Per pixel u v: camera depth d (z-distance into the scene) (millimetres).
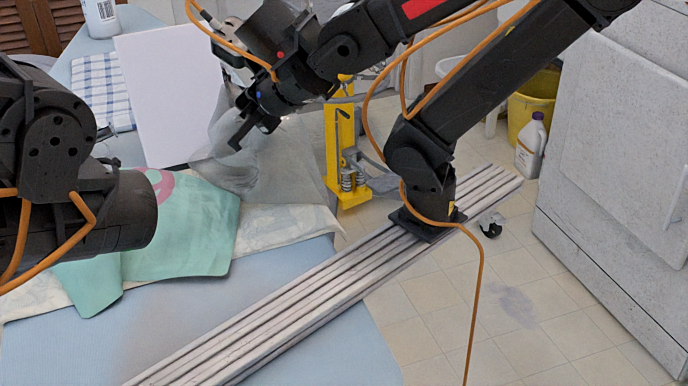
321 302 674
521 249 2110
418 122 669
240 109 782
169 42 860
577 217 1896
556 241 2030
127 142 986
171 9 2367
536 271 2024
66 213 431
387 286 1985
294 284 696
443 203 734
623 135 1592
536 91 2652
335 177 2225
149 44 852
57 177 392
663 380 1679
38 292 721
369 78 2037
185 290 722
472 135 2701
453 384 1685
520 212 2269
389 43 632
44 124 372
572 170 1821
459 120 660
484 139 2673
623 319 1802
